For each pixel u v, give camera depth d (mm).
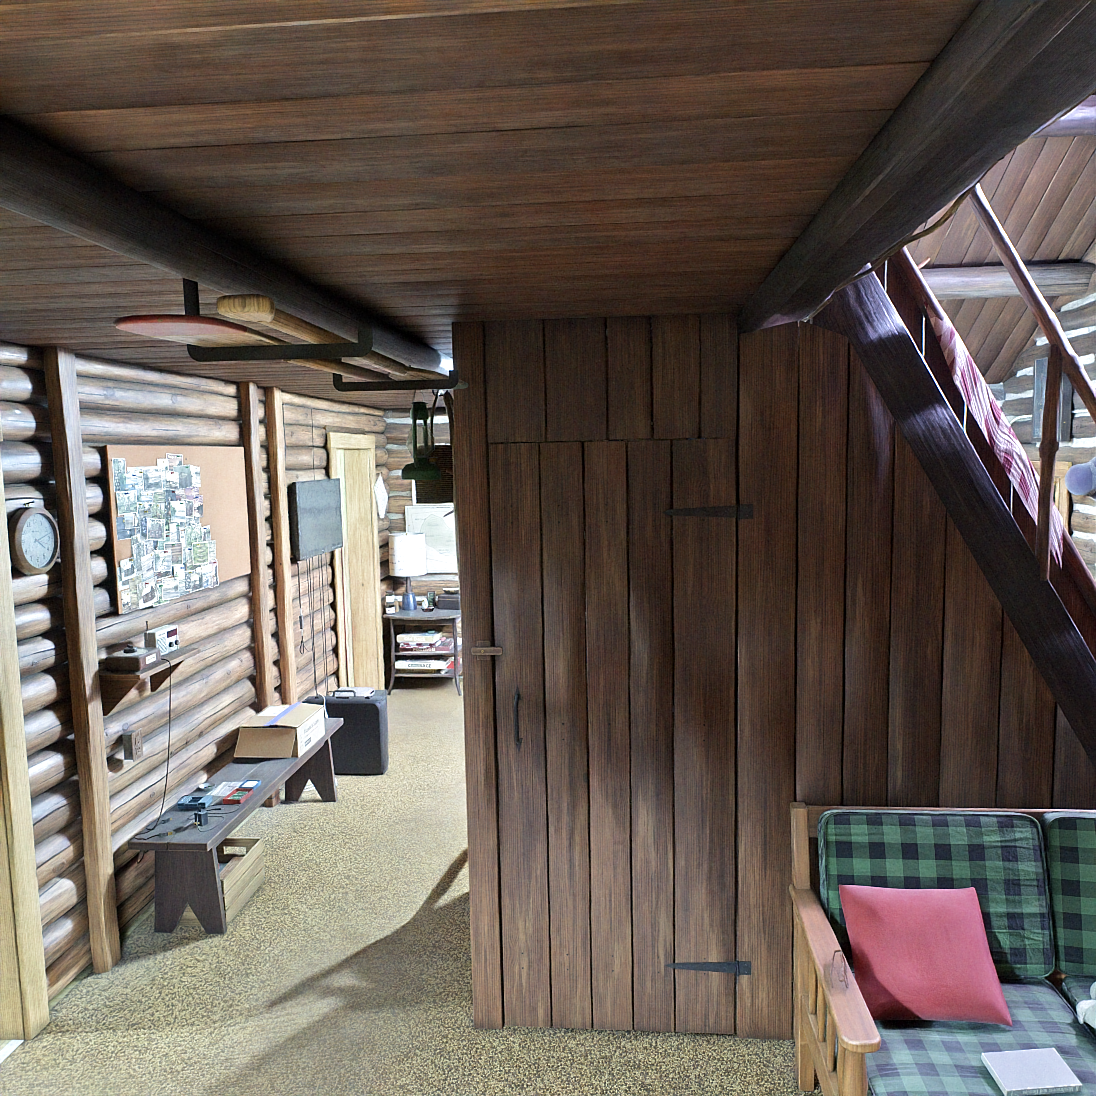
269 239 1633
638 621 2725
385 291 2168
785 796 2743
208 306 2329
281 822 4608
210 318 1262
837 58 926
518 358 2670
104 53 881
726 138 1153
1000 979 2459
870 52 914
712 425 2641
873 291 2579
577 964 2864
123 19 812
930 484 2604
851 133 1145
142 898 3659
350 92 986
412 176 1283
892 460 2606
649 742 2764
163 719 3821
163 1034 2920
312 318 2001
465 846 4280
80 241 1623
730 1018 2838
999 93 981
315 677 5449
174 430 3937
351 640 6951
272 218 1494
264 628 4717
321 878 3983
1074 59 903
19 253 1705
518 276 2019
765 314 2247
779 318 2607
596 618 2735
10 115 1036
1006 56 785
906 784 2706
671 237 1681
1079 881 2472
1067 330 5913
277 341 1507
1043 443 2570
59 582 3139
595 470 2687
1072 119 4508
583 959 2860
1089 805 2663
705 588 2696
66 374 3082
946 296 5710
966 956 2294
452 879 3949
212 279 1530
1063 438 5827
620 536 2702
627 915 2830
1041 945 2442
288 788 4881
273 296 1759
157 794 3756
